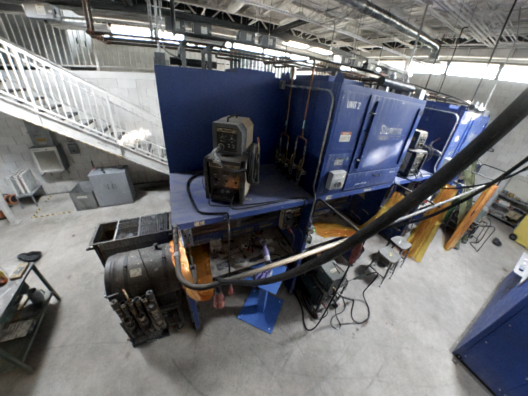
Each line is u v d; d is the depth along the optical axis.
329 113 1.716
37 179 4.313
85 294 2.633
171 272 1.961
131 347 2.175
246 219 2.605
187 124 2.143
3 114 3.481
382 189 2.894
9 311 1.678
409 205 0.343
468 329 2.690
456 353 2.345
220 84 2.088
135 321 1.915
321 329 2.629
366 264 3.764
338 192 2.285
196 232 2.349
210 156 1.710
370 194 3.103
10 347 1.761
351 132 1.888
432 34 5.231
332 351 2.390
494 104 5.709
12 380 1.693
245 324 2.598
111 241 2.275
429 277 3.582
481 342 2.078
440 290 3.326
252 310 2.768
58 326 2.211
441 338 2.576
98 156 4.733
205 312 2.678
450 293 3.277
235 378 2.057
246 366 2.172
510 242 4.820
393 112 2.003
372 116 1.890
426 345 2.490
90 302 2.549
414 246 4.361
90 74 3.892
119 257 1.905
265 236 2.905
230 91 2.170
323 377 2.134
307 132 2.087
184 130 2.160
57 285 2.668
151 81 4.489
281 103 2.484
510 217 5.446
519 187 5.422
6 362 1.654
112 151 3.924
